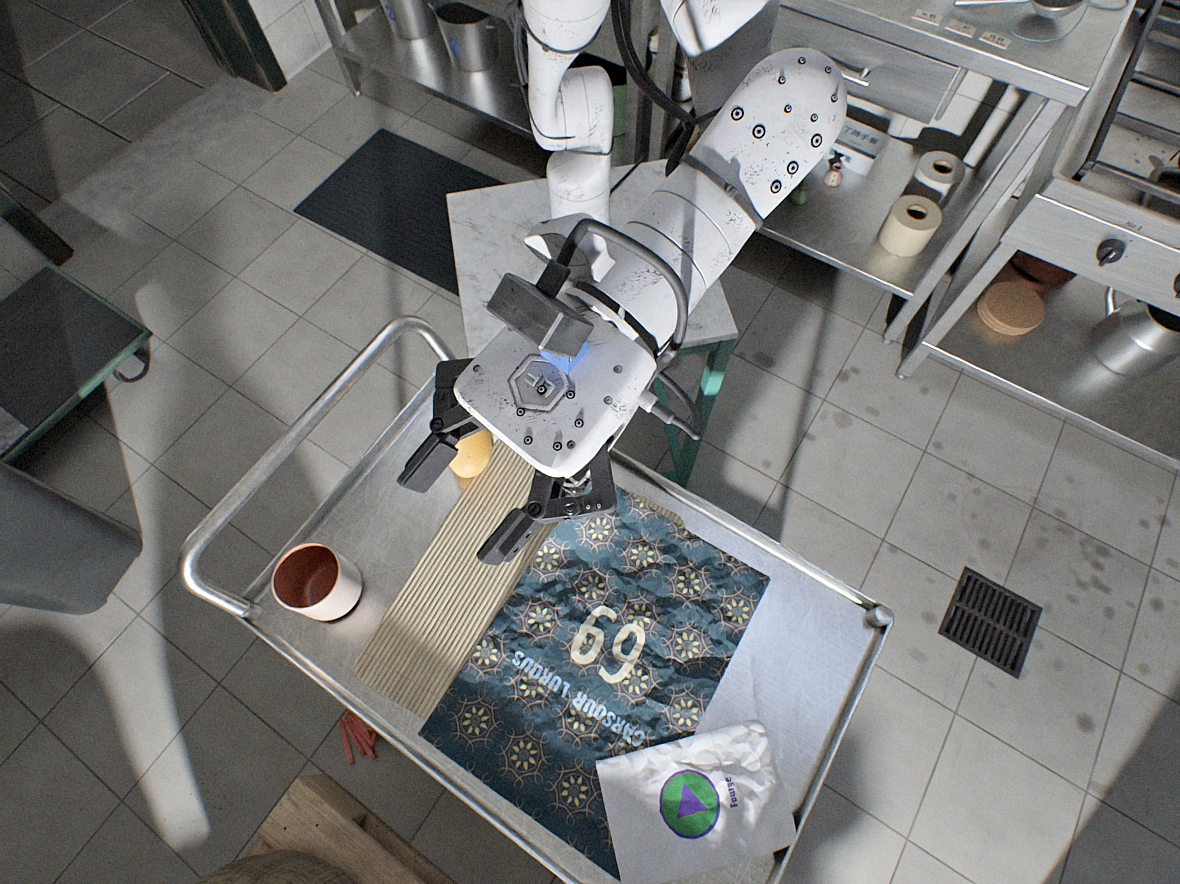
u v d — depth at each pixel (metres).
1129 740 1.407
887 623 0.730
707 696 0.726
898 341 1.874
